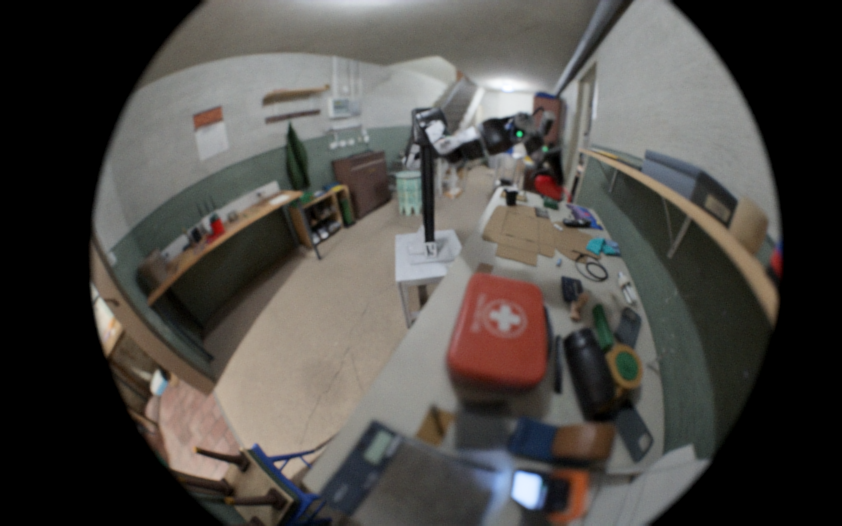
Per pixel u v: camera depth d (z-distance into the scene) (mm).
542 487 98
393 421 261
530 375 256
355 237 2179
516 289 413
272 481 170
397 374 337
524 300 386
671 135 274
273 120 1241
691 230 241
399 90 2708
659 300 349
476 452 213
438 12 801
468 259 630
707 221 100
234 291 1338
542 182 380
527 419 232
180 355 413
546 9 513
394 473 169
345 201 2207
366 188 2427
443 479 163
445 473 172
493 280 436
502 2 572
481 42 1352
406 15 827
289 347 1040
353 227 2379
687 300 227
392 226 2372
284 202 1271
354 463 176
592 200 1124
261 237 1570
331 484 134
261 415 611
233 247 1281
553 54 1250
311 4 391
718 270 130
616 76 547
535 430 221
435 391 311
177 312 653
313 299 1412
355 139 2362
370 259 1845
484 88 3819
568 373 311
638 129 486
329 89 1626
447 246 1173
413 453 199
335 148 2124
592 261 611
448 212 2683
